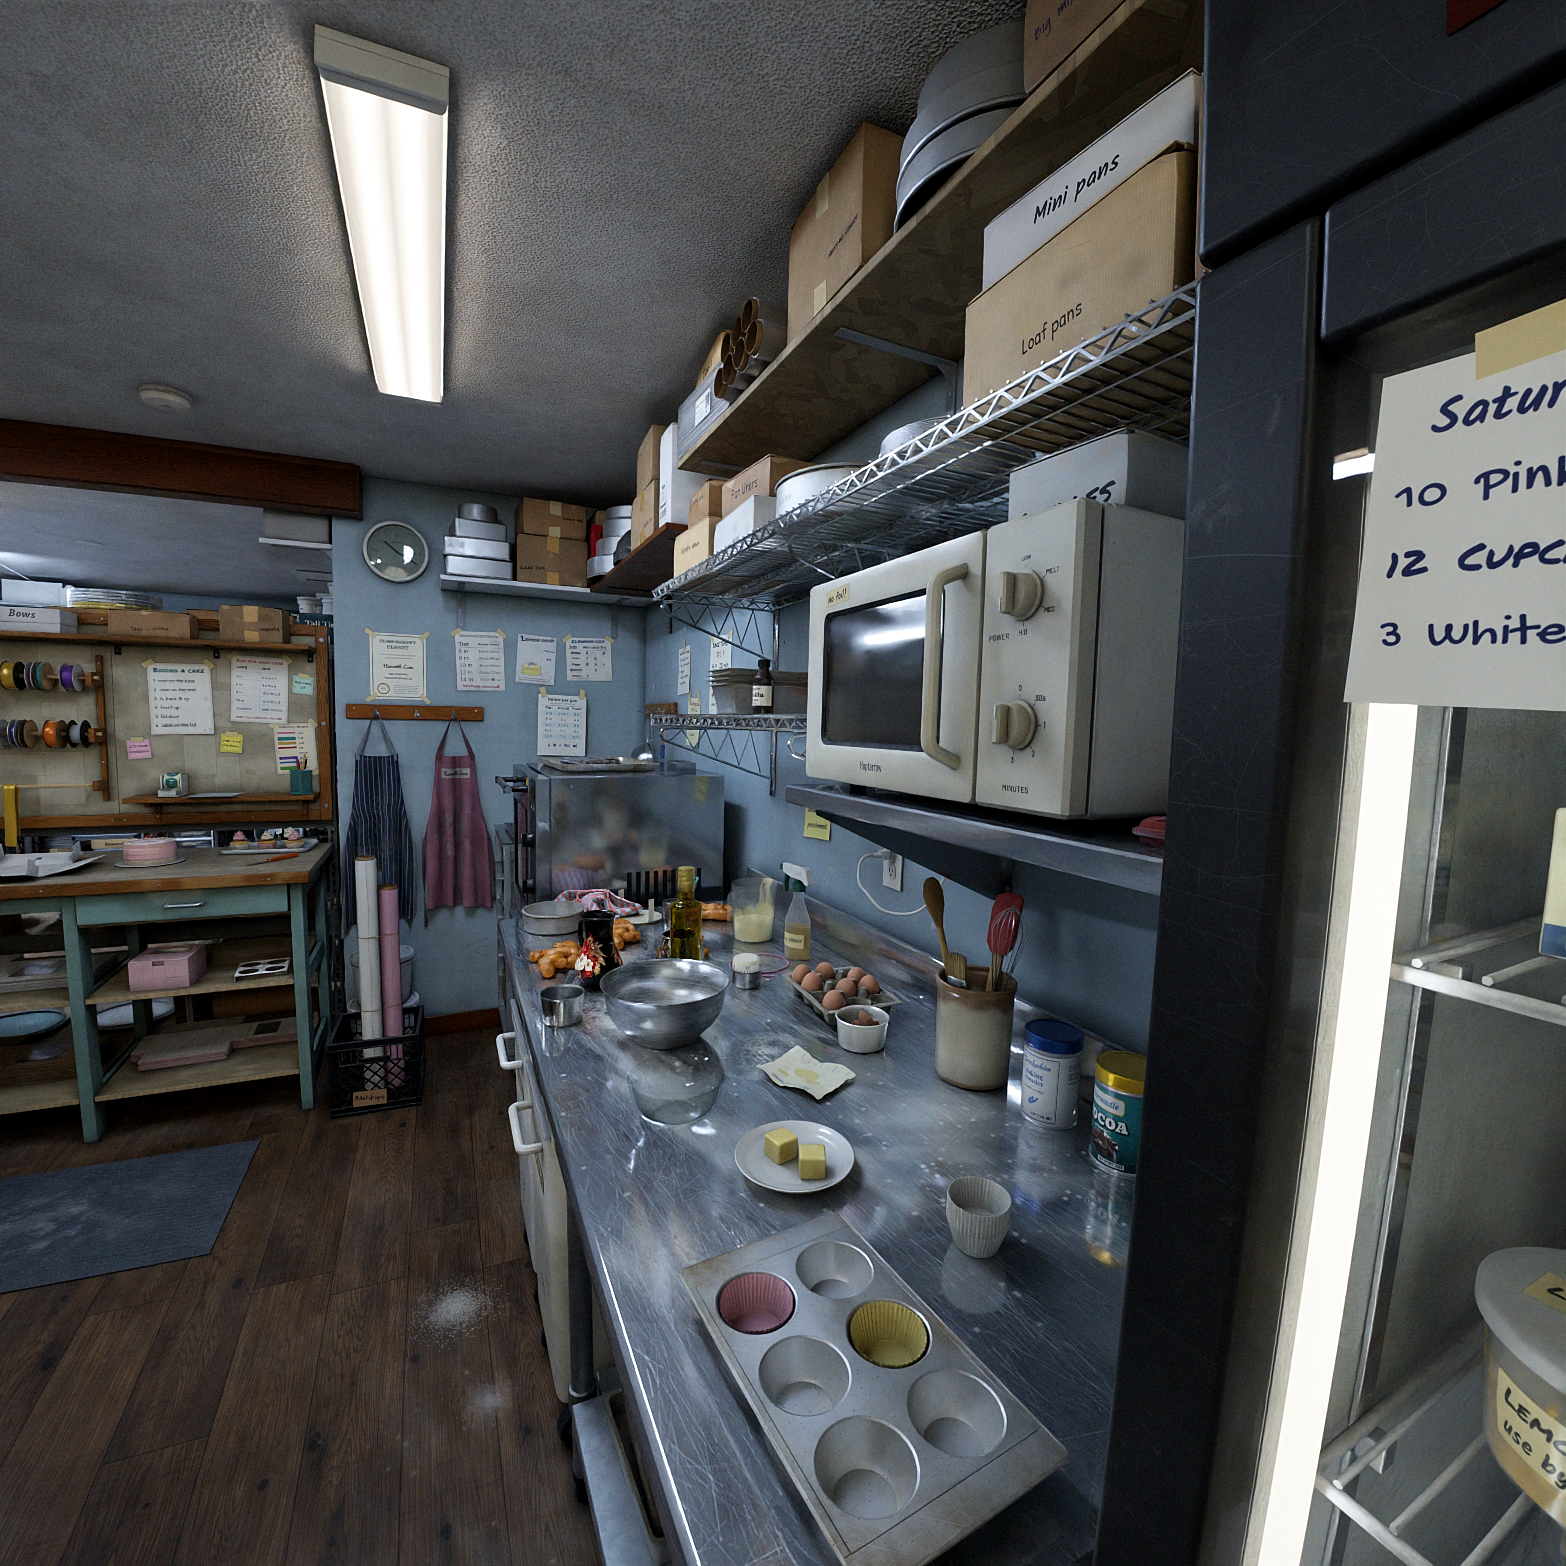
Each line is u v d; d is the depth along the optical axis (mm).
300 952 2500
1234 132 251
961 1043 1080
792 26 958
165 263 1484
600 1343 1357
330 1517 1213
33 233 1367
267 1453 1319
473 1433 1390
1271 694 248
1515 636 194
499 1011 3194
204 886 2321
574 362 1941
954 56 902
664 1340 622
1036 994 1207
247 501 2652
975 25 947
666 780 2202
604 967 1436
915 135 935
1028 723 647
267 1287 1731
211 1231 1906
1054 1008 1171
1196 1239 275
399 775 3037
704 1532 466
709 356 1792
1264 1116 259
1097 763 632
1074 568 605
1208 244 263
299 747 2940
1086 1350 618
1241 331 253
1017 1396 573
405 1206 2062
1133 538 626
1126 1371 304
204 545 4109
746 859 2358
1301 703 245
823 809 984
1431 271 201
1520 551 193
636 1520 1036
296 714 2927
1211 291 263
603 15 944
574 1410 1212
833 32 966
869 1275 669
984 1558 452
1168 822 287
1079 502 600
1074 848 592
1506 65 181
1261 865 253
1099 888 1087
